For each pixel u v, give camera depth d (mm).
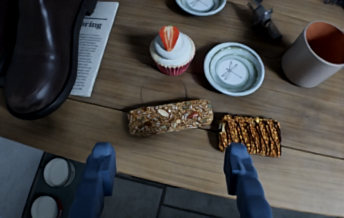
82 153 290
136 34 365
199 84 334
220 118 314
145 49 354
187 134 304
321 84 340
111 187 159
